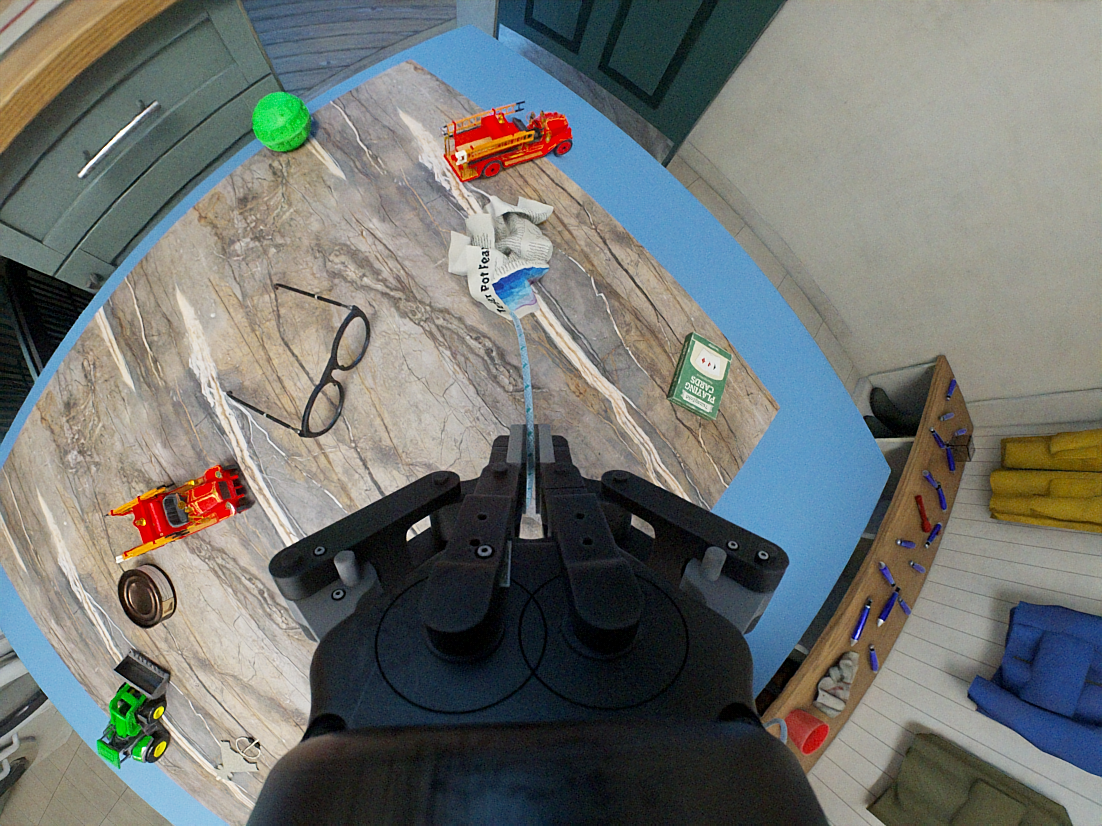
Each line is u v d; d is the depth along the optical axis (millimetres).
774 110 868
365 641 50
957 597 702
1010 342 712
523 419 365
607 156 418
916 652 707
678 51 753
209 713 254
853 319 1249
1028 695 332
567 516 79
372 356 339
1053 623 368
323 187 339
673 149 1083
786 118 862
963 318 827
